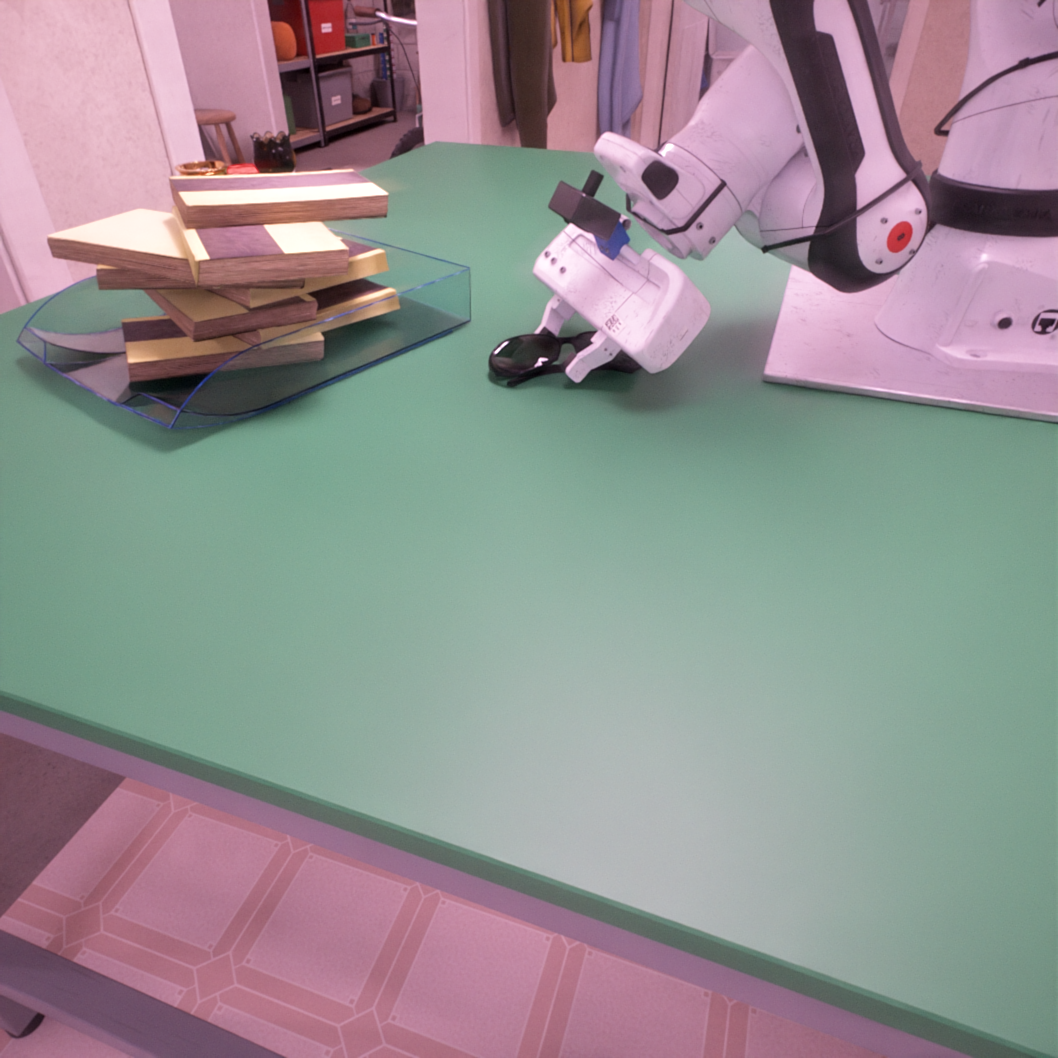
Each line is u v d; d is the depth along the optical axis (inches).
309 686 15.56
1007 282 26.23
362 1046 38.64
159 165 41.11
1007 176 24.98
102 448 23.16
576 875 12.36
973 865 12.55
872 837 12.93
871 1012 11.21
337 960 41.92
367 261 29.29
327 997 40.44
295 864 46.34
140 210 27.81
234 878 45.64
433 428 24.26
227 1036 31.18
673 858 12.60
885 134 22.19
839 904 12.01
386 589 17.99
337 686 15.56
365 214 25.74
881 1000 10.96
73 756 16.95
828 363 27.49
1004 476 22.08
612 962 41.88
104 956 42.13
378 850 14.55
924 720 14.93
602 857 12.61
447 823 13.09
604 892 12.13
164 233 25.60
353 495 21.17
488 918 43.75
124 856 46.77
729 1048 38.64
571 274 27.26
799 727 14.77
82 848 47.20
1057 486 21.66
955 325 27.18
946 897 12.12
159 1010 31.95
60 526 19.95
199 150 43.01
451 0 70.60
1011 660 16.24
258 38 161.59
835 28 20.50
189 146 42.27
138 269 24.25
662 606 17.54
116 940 42.80
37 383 26.69
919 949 11.48
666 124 150.53
